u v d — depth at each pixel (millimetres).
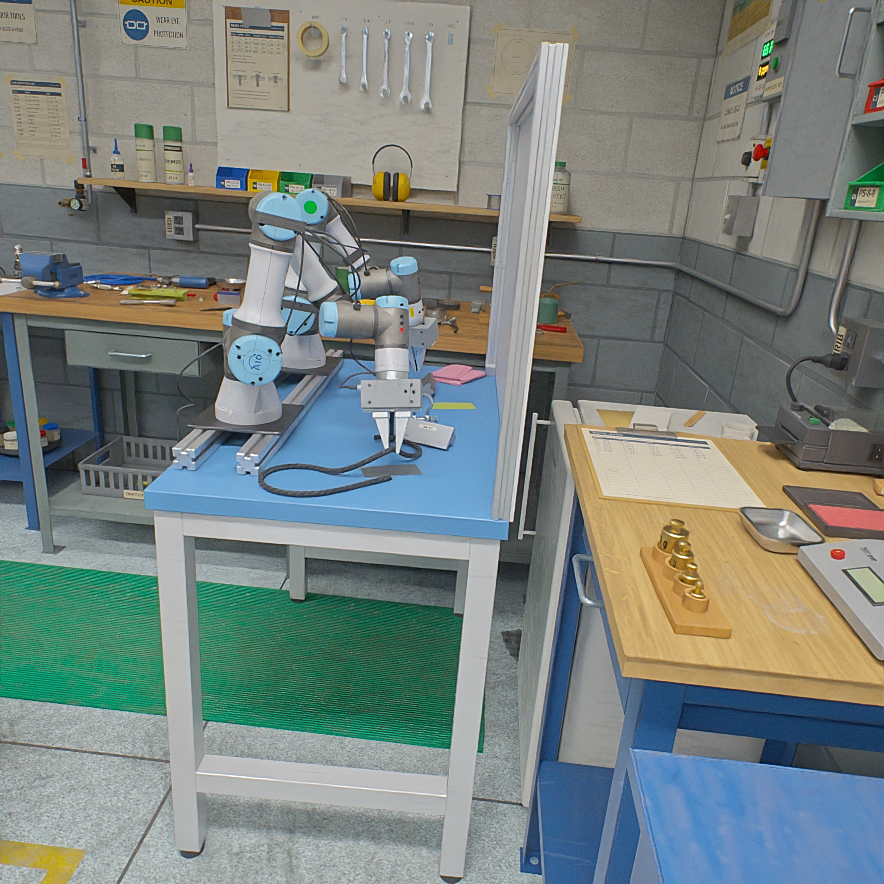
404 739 1791
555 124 963
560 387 2172
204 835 1468
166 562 1227
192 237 2741
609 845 744
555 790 1365
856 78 1211
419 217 2702
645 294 2725
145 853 1455
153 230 2799
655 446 1147
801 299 1592
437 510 1180
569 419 1608
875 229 1310
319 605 2318
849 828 529
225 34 2518
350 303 1288
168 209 2769
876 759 1154
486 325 2325
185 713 1331
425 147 2590
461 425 1603
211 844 1484
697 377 2308
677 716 679
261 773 1385
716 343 2150
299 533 1196
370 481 1251
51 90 2660
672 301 2717
